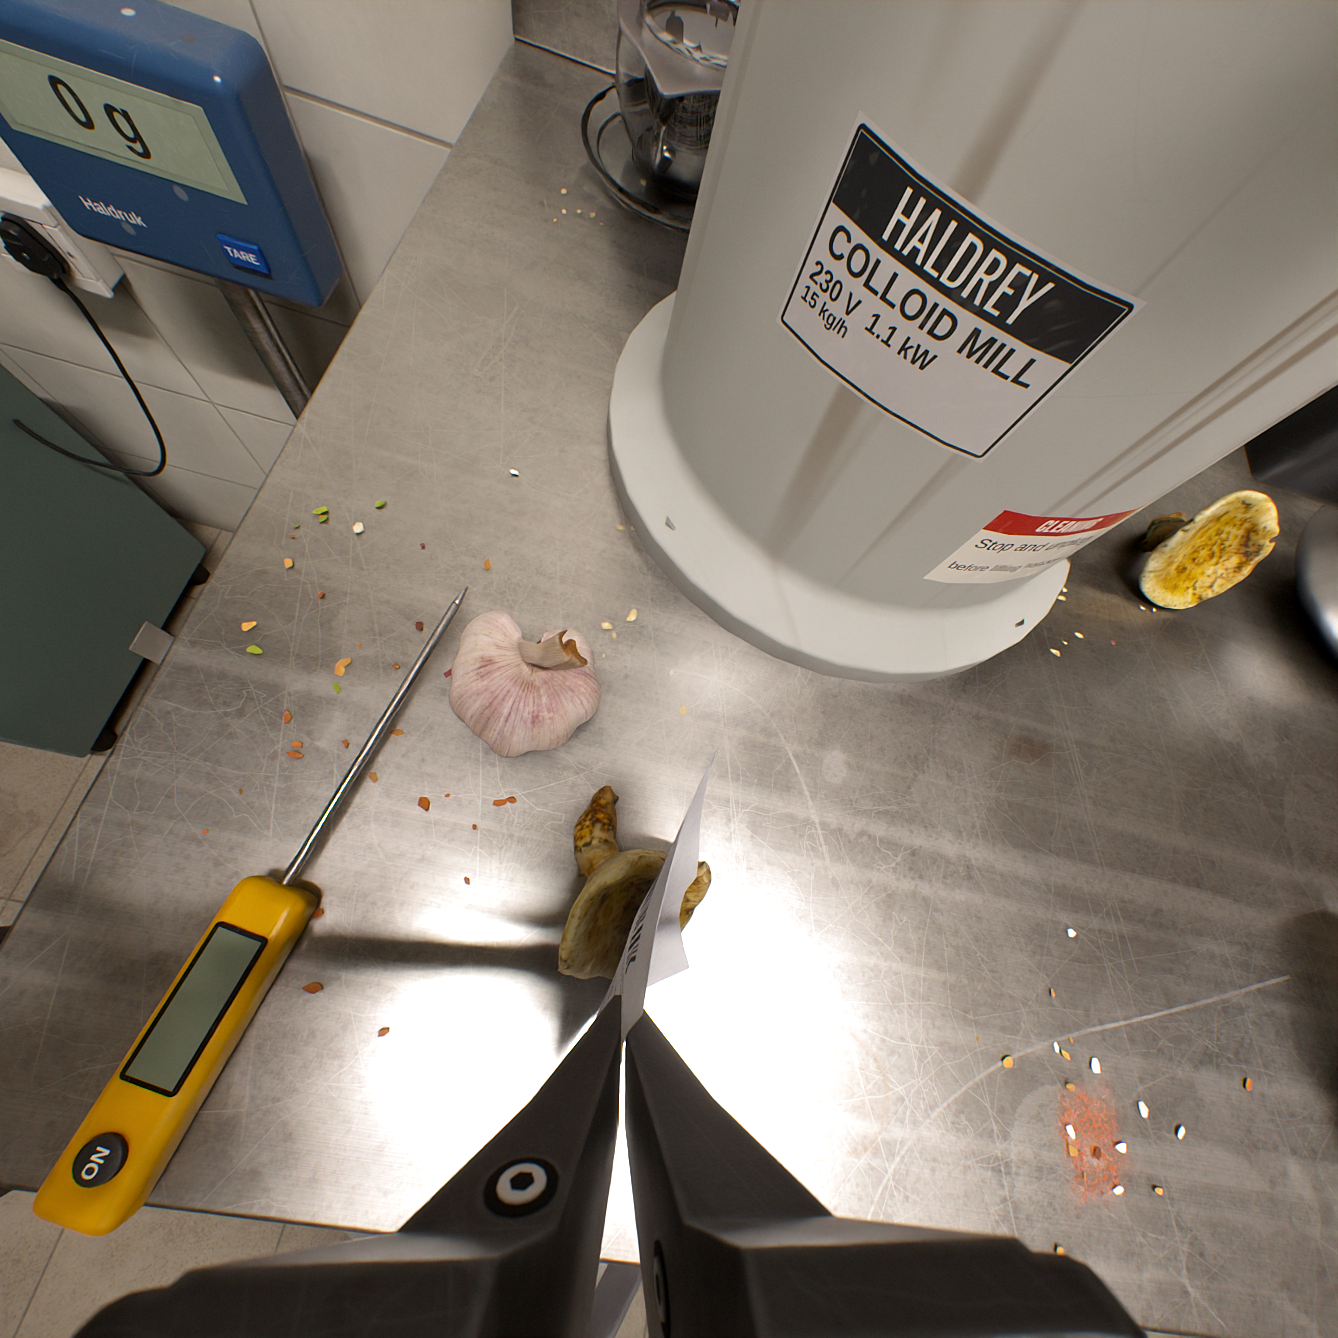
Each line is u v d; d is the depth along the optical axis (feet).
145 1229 2.528
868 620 0.740
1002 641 0.812
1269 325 0.356
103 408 2.667
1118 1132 0.672
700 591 0.760
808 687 0.789
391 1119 0.544
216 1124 0.519
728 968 0.648
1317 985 0.790
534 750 0.687
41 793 2.986
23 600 2.413
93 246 1.805
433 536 0.754
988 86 0.313
